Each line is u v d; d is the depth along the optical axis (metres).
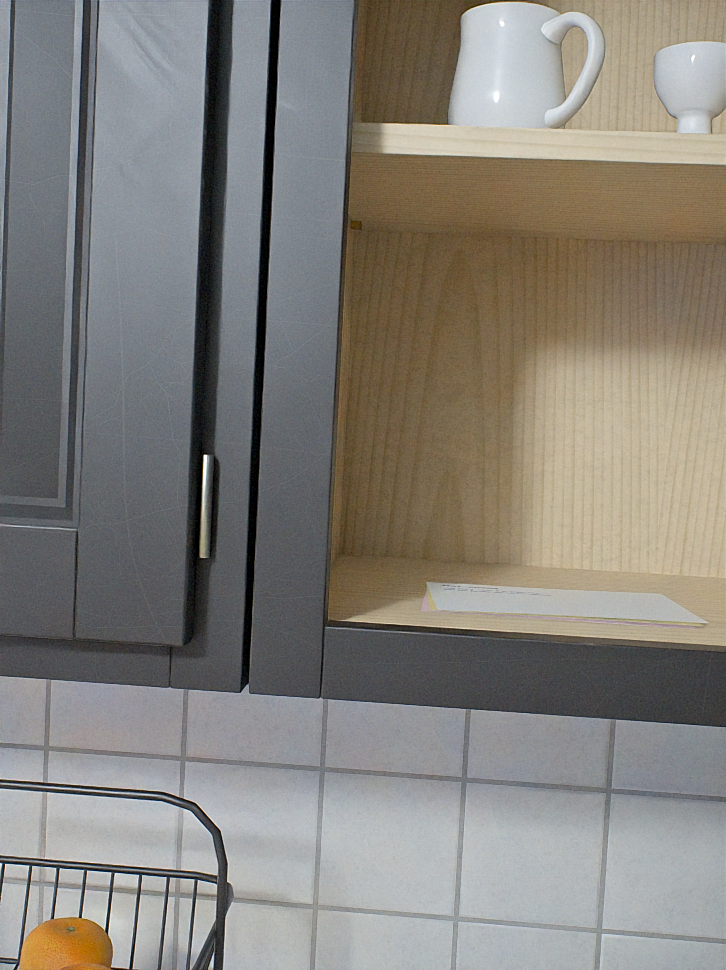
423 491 0.873
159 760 0.909
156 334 0.561
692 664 0.570
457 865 0.895
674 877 0.881
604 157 0.596
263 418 0.579
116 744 0.910
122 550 0.568
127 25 0.553
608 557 0.865
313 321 0.574
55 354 0.573
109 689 0.908
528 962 0.894
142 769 0.910
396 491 0.875
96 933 0.762
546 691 0.576
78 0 0.563
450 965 0.900
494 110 0.653
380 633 0.581
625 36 0.842
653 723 0.876
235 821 0.906
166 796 0.718
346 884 0.902
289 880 0.905
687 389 0.853
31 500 0.579
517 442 0.865
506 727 0.885
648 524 0.861
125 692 0.907
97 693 0.909
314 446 0.578
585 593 0.729
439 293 0.863
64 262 0.571
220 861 0.718
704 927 0.882
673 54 0.631
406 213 0.781
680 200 0.689
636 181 0.642
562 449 0.863
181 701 0.904
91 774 0.913
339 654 0.583
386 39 0.855
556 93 0.662
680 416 0.855
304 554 0.581
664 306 0.851
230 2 0.568
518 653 0.576
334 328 0.574
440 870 0.895
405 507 0.875
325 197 0.570
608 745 0.880
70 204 0.569
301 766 0.900
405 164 0.629
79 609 0.572
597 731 0.879
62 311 0.572
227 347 0.578
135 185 0.557
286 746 0.899
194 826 0.909
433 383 0.868
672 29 0.839
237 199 0.574
